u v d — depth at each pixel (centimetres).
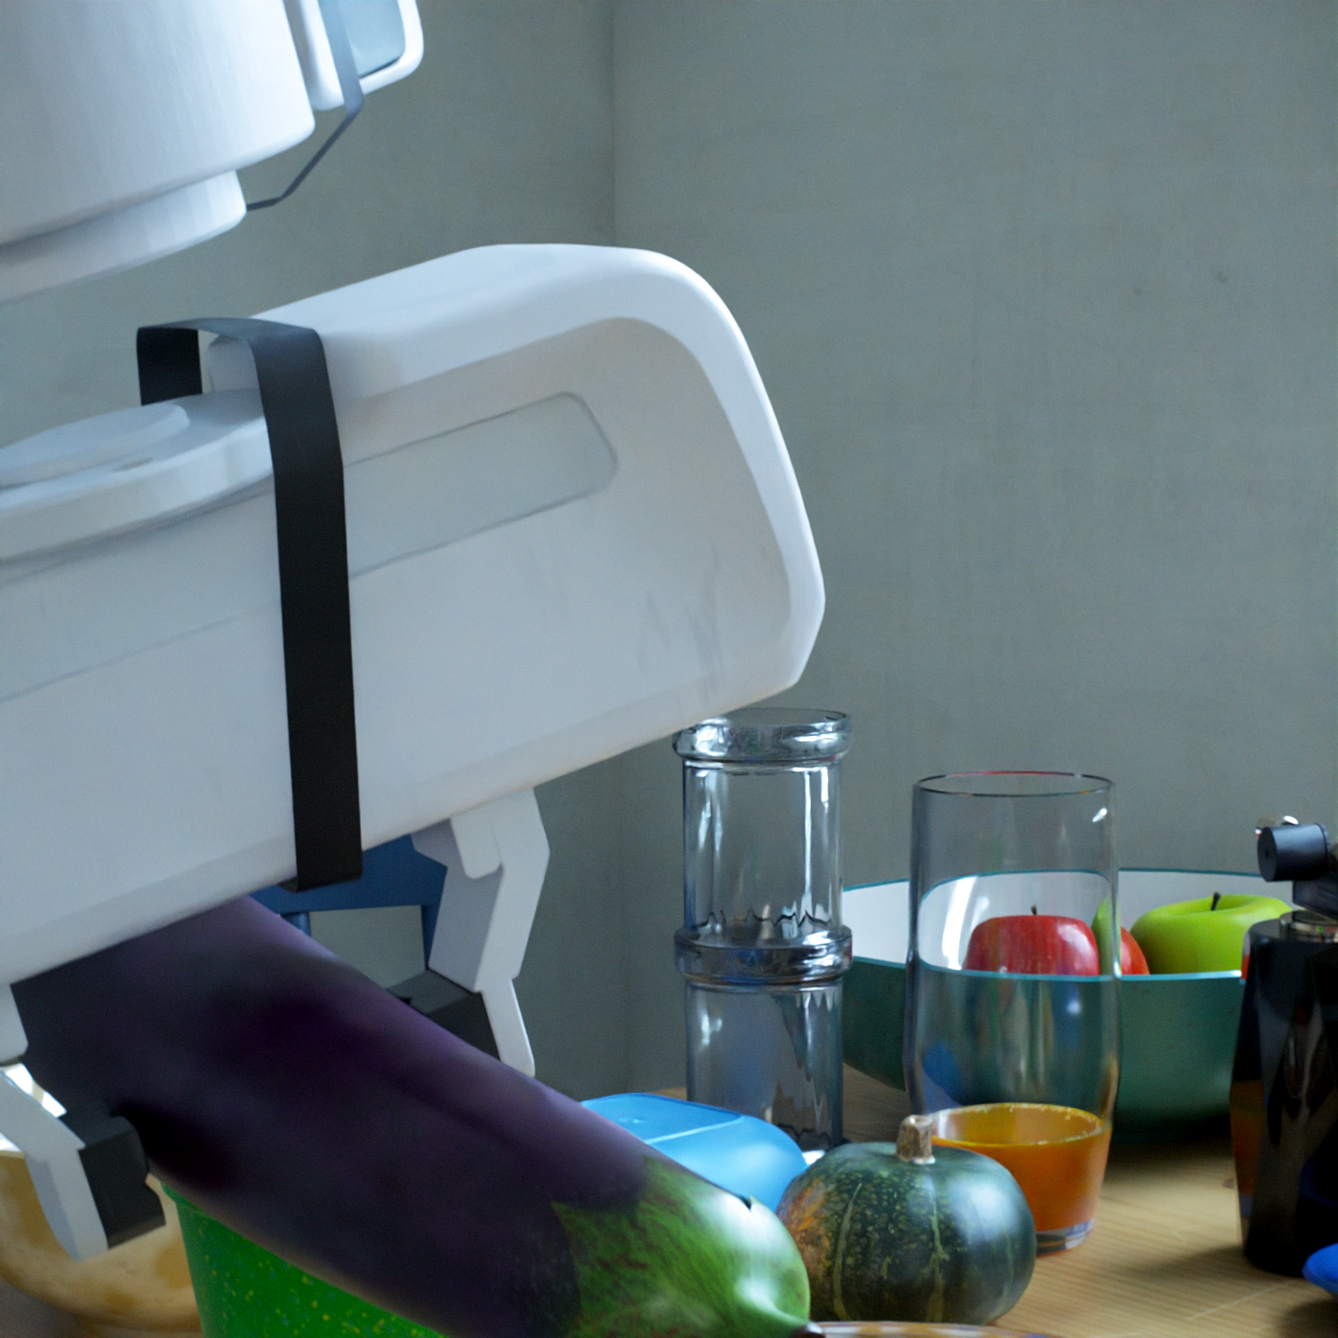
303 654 45.2
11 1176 84.2
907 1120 89.1
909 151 146.4
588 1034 167.6
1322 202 126.4
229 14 42.5
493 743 47.4
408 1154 42.7
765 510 48.5
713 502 48.3
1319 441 127.6
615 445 47.7
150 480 43.3
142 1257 84.0
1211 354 132.1
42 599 44.5
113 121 41.1
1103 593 138.2
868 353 149.7
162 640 45.3
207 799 45.7
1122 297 136.0
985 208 142.6
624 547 47.9
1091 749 139.4
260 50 43.1
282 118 43.5
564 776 165.6
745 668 49.1
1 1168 84.2
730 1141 94.1
